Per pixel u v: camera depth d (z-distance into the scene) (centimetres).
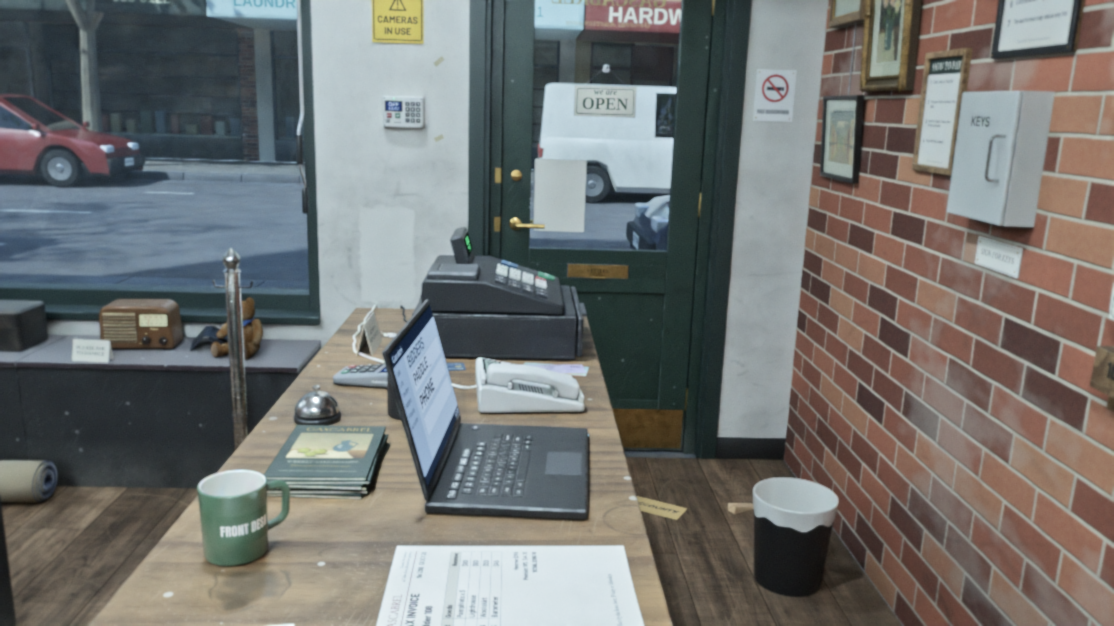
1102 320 177.7
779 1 344.7
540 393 167.0
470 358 201.3
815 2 345.3
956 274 238.1
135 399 333.1
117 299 352.0
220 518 107.1
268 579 106.5
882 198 288.5
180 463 339.6
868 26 293.2
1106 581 174.7
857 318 307.7
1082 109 185.7
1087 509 181.0
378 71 345.8
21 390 330.8
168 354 342.5
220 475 113.0
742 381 380.7
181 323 366.5
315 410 156.0
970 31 233.5
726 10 347.9
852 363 311.3
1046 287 197.0
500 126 356.2
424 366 137.6
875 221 293.8
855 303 309.8
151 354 341.8
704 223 368.2
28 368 328.9
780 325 375.4
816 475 346.3
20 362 327.1
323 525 120.6
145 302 348.0
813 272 355.4
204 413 335.3
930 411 251.3
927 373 253.7
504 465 137.6
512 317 198.1
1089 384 181.3
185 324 366.7
